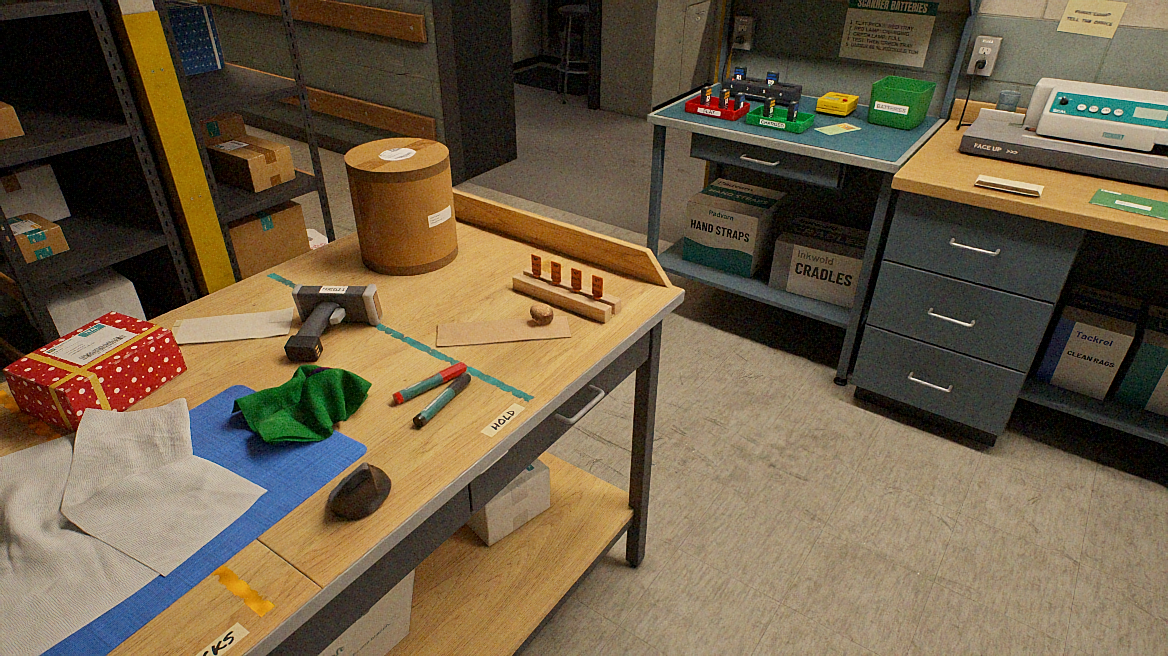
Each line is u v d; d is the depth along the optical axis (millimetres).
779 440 2472
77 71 2540
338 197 4212
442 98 4064
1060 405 2338
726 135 2527
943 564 2045
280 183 3039
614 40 5375
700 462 2379
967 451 2434
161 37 2359
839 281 2708
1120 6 2253
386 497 1062
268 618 900
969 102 2572
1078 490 2290
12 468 1116
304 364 1346
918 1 2547
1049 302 2102
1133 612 1925
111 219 2734
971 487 2295
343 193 4262
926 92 2468
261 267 3098
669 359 2868
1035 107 2337
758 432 2506
